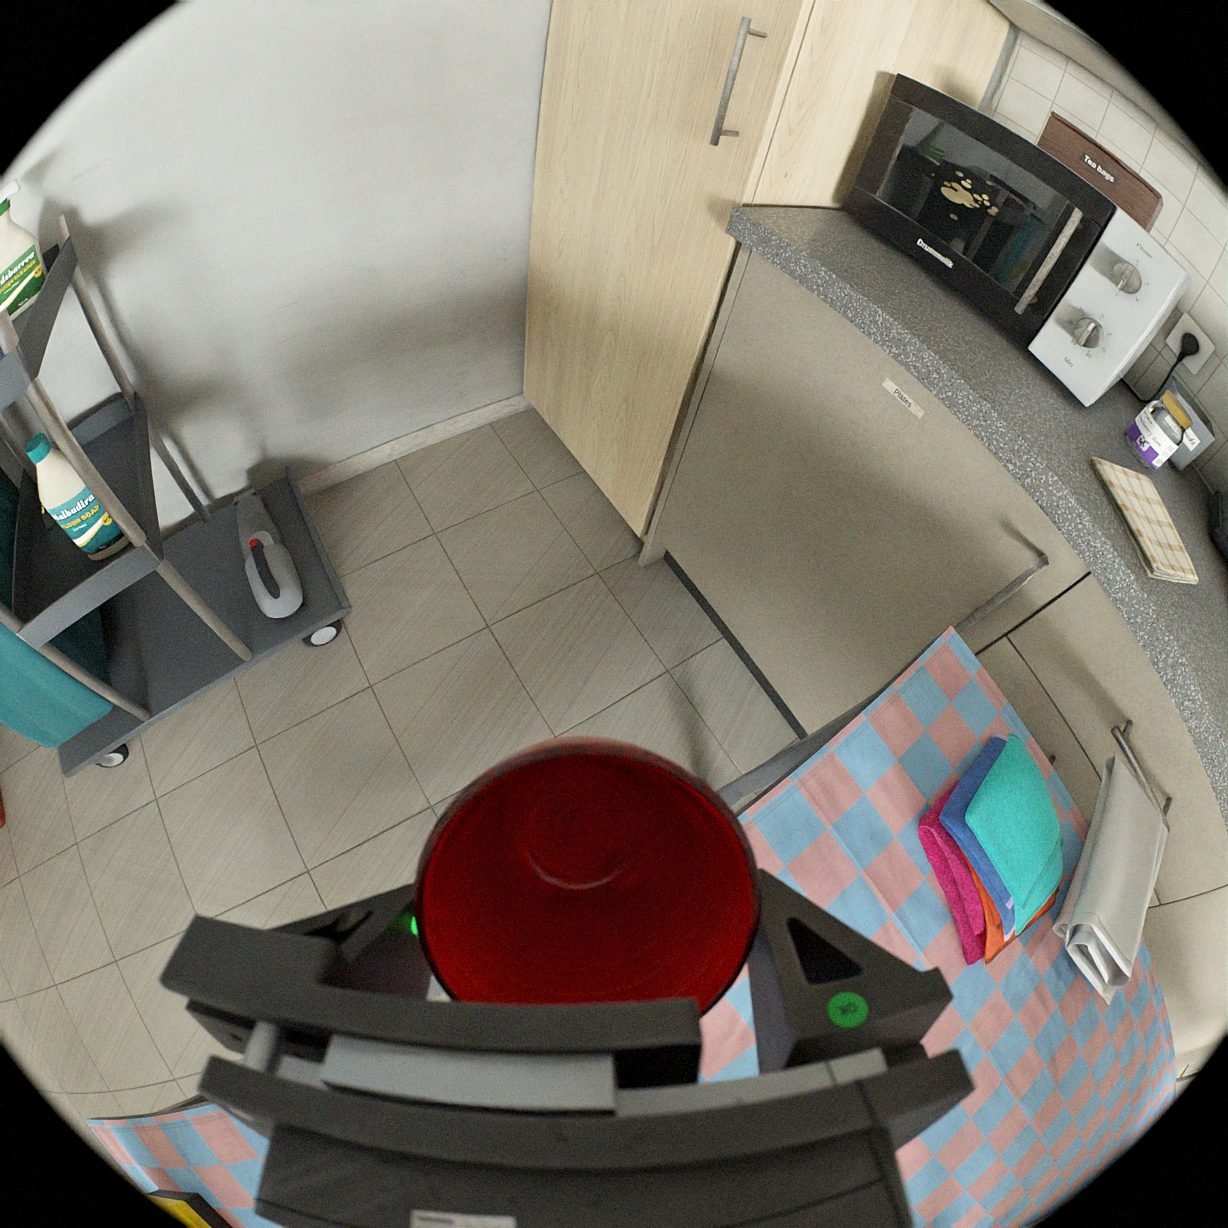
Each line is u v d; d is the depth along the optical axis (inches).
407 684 45.91
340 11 17.27
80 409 28.76
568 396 51.52
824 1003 3.10
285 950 2.66
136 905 31.72
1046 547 19.51
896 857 13.94
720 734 47.78
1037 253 17.71
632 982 4.77
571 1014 2.41
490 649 48.61
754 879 4.02
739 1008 11.57
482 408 59.12
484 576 52.02
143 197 20.44
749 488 35.89
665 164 26.72
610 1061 2.21
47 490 19.31
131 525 22.97
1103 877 11.70
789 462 31.61
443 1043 2.21
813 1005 3.11
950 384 19.04
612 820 6.99
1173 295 12.87
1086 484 17.01
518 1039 2.26
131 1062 23.56
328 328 40.11
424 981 4.02
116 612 38.01
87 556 25.22
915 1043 3.16
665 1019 2.35
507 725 45.58
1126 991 11.50
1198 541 18.13
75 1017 23.30
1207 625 14.99
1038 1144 8.41
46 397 14.48
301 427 46.63
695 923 5.01
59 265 15.50
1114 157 11.21
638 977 4.82
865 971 3.29
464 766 43.37
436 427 57.32
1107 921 10.61
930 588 26.47
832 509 30.35
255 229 28.81
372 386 48.20
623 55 23.15
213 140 20.74
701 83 20.96
